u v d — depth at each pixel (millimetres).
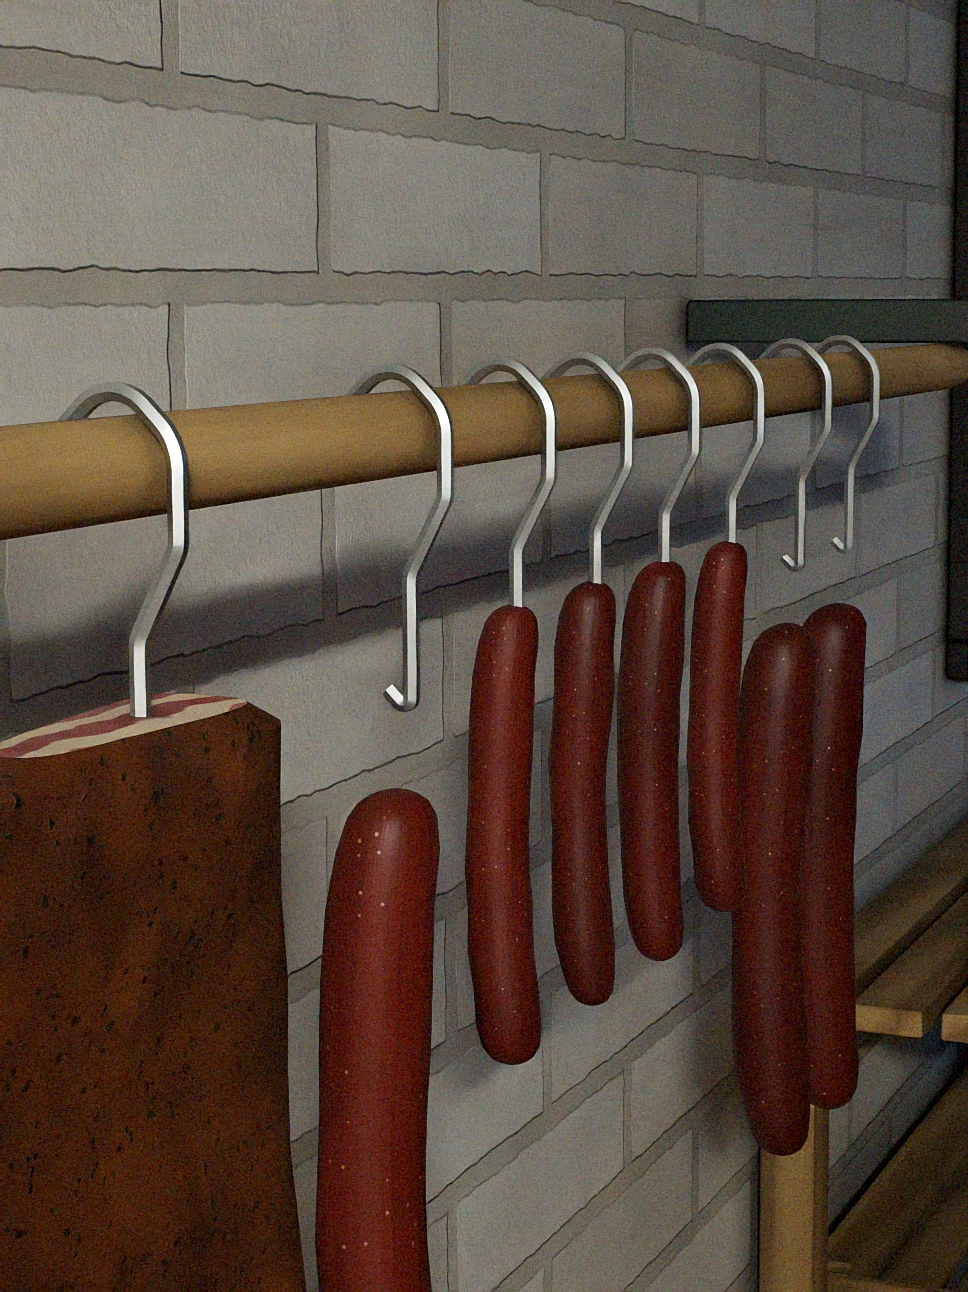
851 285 1940
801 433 1835
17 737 642
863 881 2059
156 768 648
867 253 1979
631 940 1549
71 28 934
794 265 1798
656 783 1060
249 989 718
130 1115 666
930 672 2241
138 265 985
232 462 699
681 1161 1659
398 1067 838
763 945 1256
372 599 1192
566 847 992
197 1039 694
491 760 910
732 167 1659
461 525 1283
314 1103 1161
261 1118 730
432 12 1222
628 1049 1553
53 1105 635
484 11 1279
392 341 1198
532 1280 1423
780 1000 1259
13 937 610
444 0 1234
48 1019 627
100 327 962
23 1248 632
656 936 1070
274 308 1089
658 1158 1616
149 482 660
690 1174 1678
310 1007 1152
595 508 1457
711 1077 1710
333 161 1133
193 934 681
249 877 704
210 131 1032
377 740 1204
